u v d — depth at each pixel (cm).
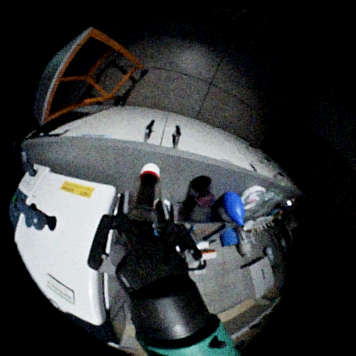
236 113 89.3
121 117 37.3
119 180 21.4
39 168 8.2
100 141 15.1
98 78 39.6
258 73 52.3
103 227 7.2
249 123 97.3
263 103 77.8
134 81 57.0
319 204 75.0
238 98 77.2
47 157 10.6
